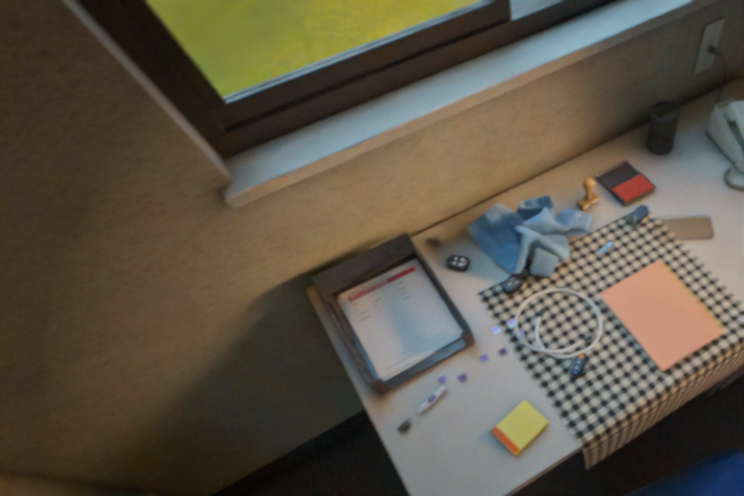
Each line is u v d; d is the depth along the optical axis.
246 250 0.856
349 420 1.559
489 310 0.948
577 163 1.122
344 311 0.948
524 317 0.939
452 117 0.877
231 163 0.768
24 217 0.632
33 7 0.494
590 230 1.033
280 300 0.992
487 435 0.837
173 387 1.016
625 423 0.855
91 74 0.559
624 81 1.048
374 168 0.870
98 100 0.581
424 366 0.894
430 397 0.856
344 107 0.816
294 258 0.928
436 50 0.828
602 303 0.949
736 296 0.951
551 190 1.087
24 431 0.895
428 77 0.853
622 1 0.945
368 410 0.862
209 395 1.098
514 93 0.911
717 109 1.078
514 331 0.925
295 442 1.477
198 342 0.959
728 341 0.902
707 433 1.599
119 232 0.713
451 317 0.935
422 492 0.796
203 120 0.715
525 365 0.893
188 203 0.735
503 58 0.872
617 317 0.933
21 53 0.515
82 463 1.043
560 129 1.055
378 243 1.020
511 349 0.910
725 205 1.056
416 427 0.846
